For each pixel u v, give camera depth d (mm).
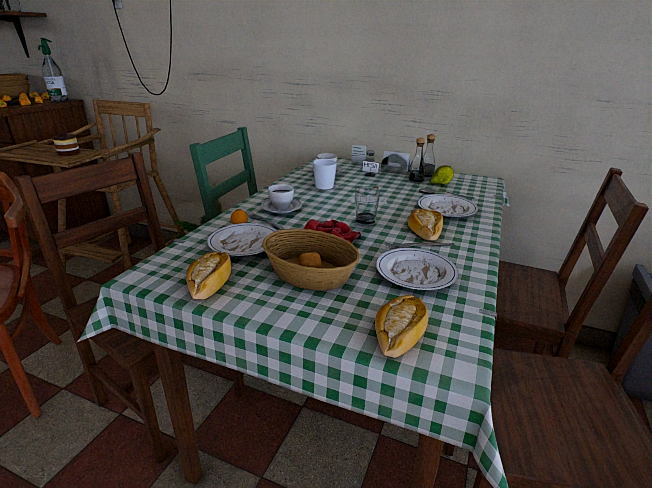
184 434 1147
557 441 909
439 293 893
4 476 1272
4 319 1311
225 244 1065
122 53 2214
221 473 1293
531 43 1488
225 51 1973
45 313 2007
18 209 1285
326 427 1452
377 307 842
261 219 1232
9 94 2409
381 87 1758
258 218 1223
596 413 979
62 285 1286
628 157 1516
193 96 2150
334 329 777
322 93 1871
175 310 837
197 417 1480
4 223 2497
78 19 2235
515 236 1797
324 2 1706
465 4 1517
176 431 1154
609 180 1346
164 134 2333
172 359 1029
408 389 683
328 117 1907
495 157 1695
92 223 1335
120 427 1437
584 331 1841
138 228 2740
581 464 861
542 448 893
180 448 1188
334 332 769
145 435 1410
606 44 1406
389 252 1018
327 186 1470
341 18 1706
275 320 798
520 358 1143
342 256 963
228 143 1730
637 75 1408
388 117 1799
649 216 1568
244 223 1155
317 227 1094
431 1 1555
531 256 1806
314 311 826
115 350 1143
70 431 1419
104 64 2293
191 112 2198
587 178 1596
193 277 857
